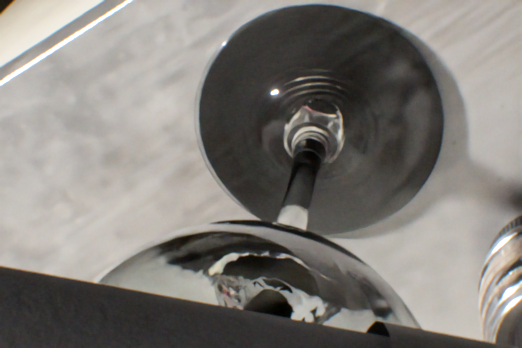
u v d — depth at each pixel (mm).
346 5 397
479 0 391
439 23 396
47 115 426
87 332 102
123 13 408
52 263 449
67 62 417
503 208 417
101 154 429
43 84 422
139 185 432
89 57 416
